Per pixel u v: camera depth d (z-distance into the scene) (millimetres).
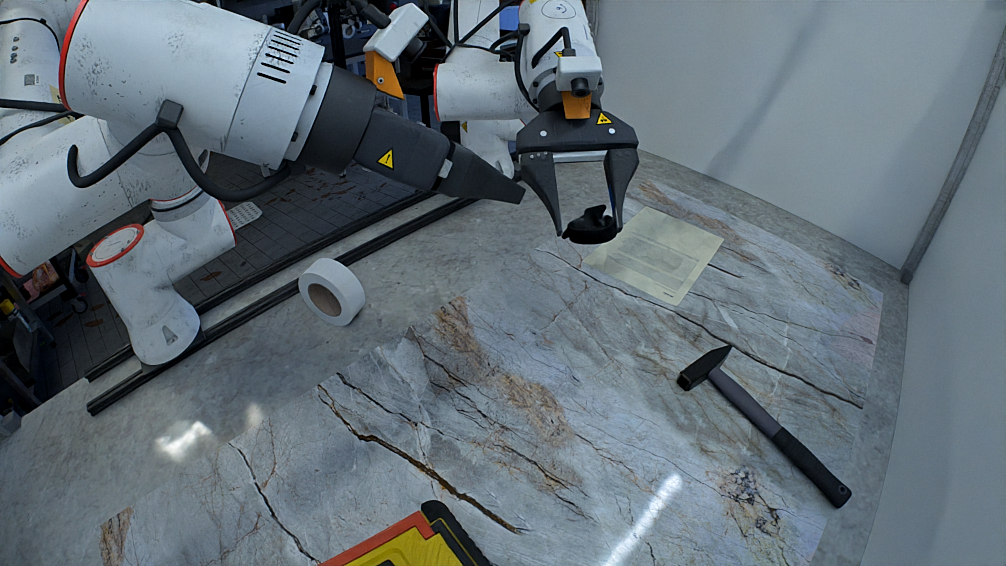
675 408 594
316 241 888
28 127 167
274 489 481
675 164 1245
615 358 671
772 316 737
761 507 461
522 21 442
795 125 929
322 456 528
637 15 1089
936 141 664
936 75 600
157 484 455
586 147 390
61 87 127
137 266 523
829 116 849
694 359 664
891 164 776
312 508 468
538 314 747
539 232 943
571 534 457
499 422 583
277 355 664
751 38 898
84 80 130
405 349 683
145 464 475
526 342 698
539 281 814
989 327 348
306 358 663
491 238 925
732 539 433
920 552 270
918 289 719
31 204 160
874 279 827
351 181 2679
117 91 143
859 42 703
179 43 150
